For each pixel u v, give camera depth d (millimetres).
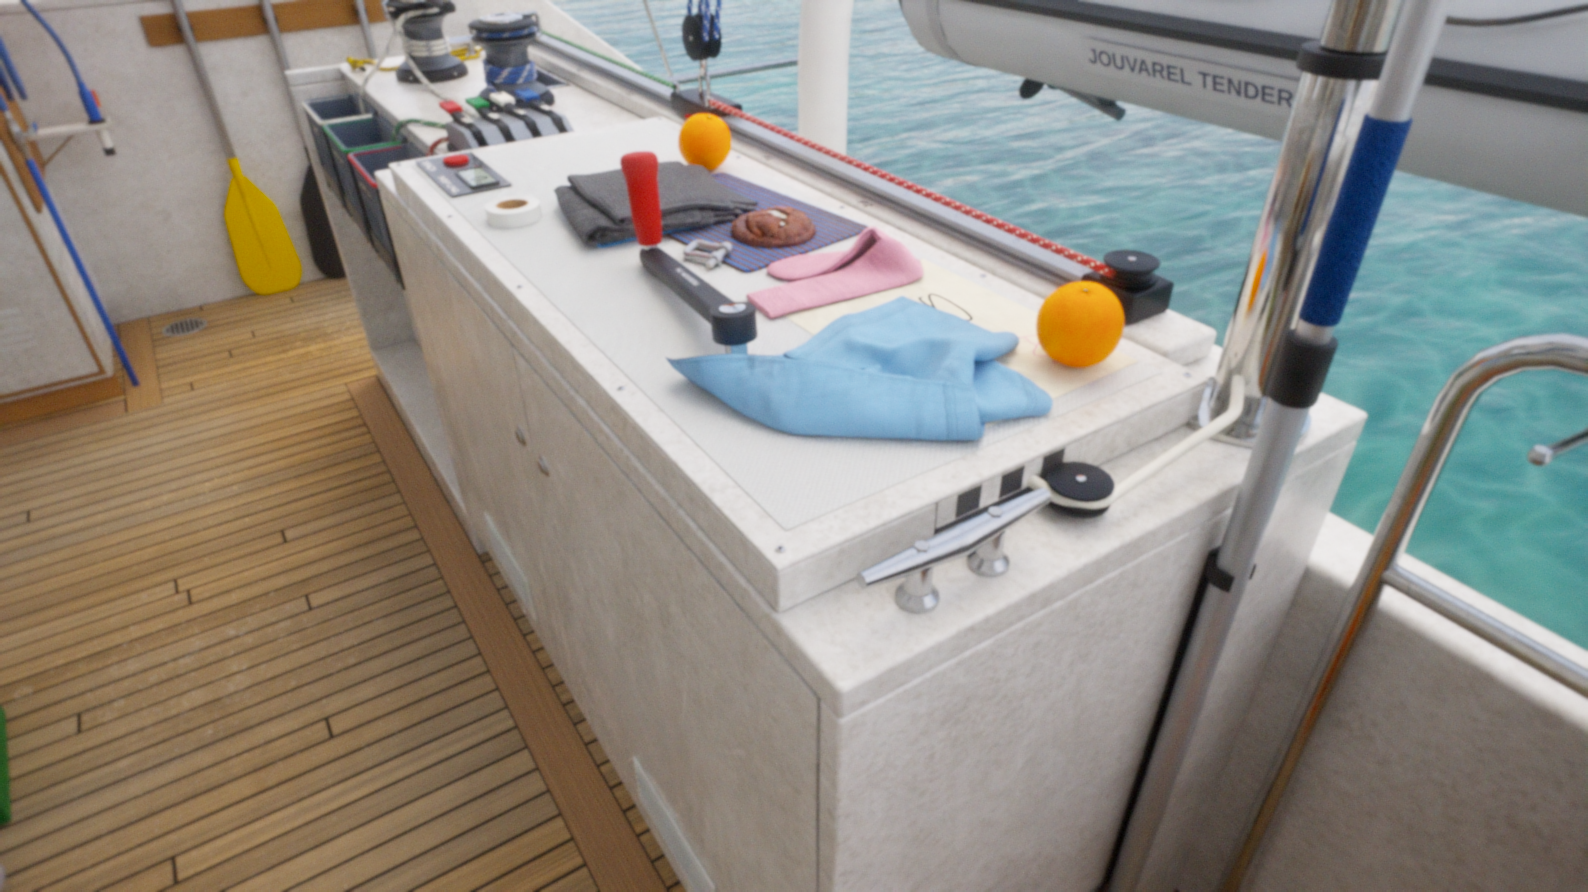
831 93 1634
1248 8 1620
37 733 1572
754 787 814
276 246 2978
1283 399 684
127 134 2665
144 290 2872
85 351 2389
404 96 1907
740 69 2666
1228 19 1652
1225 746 1105
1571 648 850
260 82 2779
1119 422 776
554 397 970
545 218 1178
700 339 897
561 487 1078
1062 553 698
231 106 2768
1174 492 758
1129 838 1011
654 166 982
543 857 1368
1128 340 930
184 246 2874
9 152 2152
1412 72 554
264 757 1524
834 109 1653
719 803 932
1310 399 678
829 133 1673
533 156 1398
